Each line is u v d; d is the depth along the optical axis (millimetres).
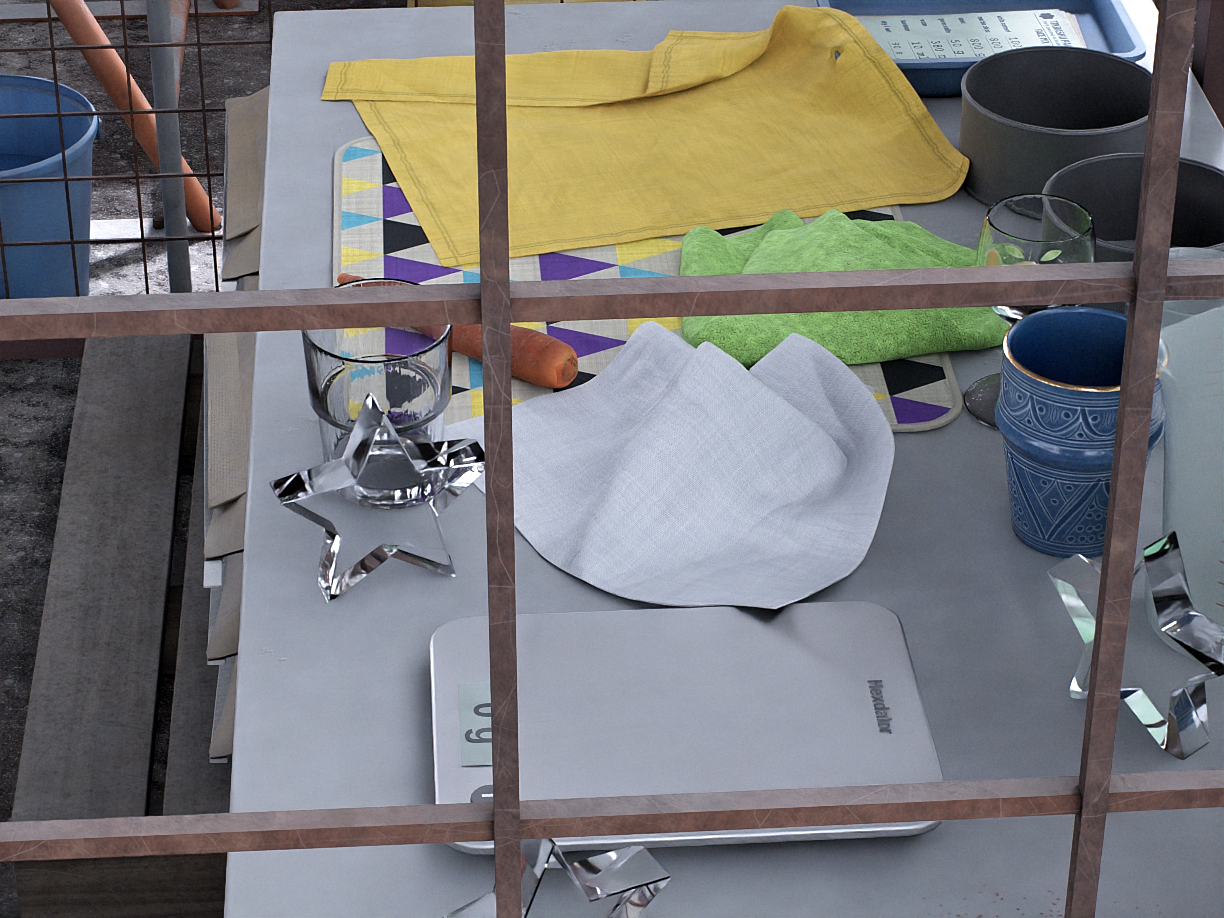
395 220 1786
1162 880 1283
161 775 2735
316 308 342
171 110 3162
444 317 344
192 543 2831
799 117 1906
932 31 2001
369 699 1392
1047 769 1348
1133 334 350
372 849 1300
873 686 1370
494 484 355
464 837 384
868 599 1461
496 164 333
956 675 1408
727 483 1505
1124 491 362
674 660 1387
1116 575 368
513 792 379
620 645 1397
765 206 1800
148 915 2516
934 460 1568
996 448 1578
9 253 3282
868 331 1642
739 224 1780
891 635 1404
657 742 1335
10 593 2980
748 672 1379
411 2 3393
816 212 1793
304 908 1267
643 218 1786
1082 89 1873
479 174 333
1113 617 371
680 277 347
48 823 382
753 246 1754
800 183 1826
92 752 2560
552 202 1804
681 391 1518
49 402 3289
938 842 1305
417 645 1428
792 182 1827
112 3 4188
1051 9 2050
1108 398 1428
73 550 2820
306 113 1918
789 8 1972
